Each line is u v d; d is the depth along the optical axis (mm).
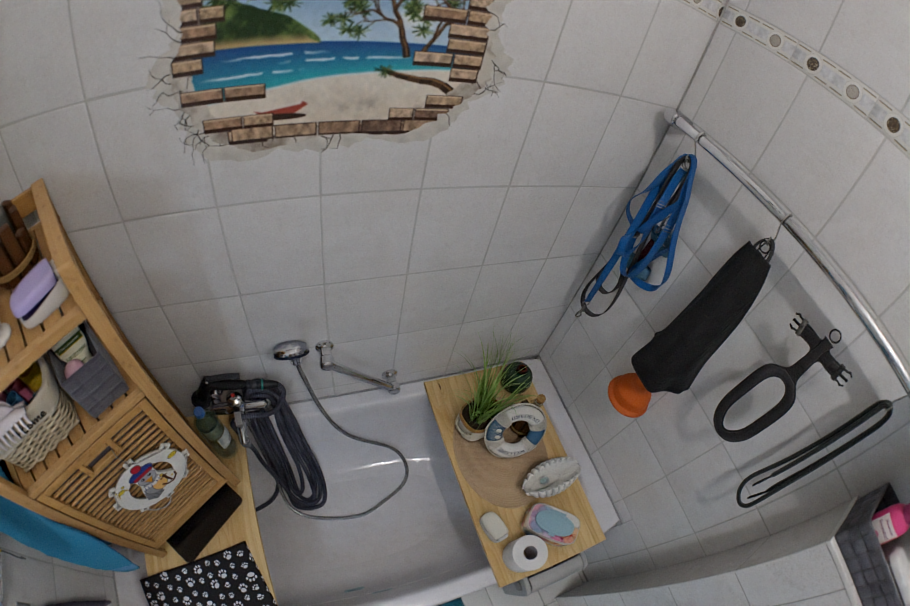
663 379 886
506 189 894
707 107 780
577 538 1138
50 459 399
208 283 773
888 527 337
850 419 497
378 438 1489
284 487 1308
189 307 798
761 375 680
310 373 1174
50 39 291
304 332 1018
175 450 683
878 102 411
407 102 650
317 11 474
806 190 599
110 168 494
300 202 725
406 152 731
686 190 816
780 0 522
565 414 1473
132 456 575
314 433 1328
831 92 496
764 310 729
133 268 656
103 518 532
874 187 461
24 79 301
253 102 542
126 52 381
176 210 617
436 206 861
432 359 1362
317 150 656
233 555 866
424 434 1562
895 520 329
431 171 786
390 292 1022
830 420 575
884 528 344
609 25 641
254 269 800
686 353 826
